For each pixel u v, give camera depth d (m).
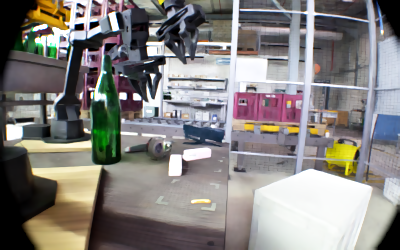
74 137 0.701
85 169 0.426
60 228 0.215
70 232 0.212
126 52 0.465
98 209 0.297
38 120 2.702
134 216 0.289
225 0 8.042
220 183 0.437
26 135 0.652
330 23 8.399
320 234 0.633
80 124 0.725
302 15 8.647
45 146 0.585
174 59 6.952
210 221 0.291
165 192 0.378
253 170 2.370
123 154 0.622
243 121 2.395
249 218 1.338
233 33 1.906
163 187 0.400
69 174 0.387
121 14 0.411
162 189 0.391
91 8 2.524
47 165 0.460
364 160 1.850
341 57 9.873
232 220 1.308
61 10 1.565
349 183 0.982
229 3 8.288
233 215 1.371
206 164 0.567
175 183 0.424
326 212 0.694
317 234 0.643
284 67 6.438
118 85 2.592
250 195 1.699
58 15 1.541
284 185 0.957
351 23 8.229
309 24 1.786
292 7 3.647
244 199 1.620
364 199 0.785
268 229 0.834
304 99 1.879
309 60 1.829
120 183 0.404
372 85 1.756
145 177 0.447
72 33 0.533
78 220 0.239
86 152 0.612
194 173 0.490
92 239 0.226
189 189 0.398
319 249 0.632
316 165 2.188
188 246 0.233
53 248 0.178
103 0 2.474
